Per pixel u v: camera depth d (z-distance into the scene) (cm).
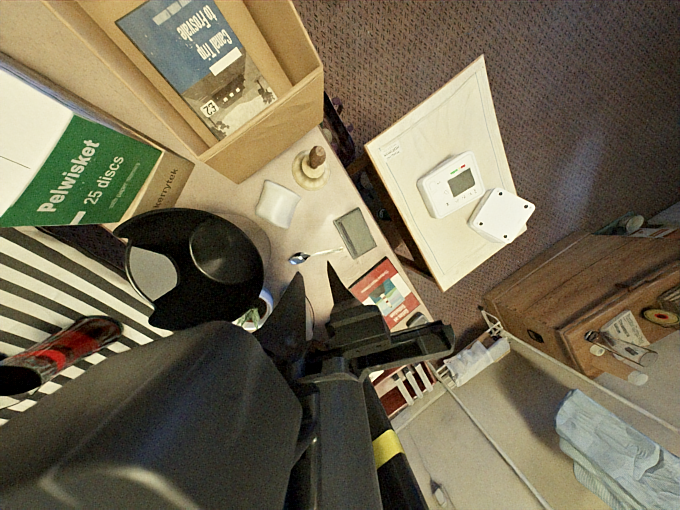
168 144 35.3
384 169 45.4
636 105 150.1
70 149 20.3
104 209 26.3
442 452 140.7
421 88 112.7
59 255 31.7
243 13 33.9
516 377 149.6
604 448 100.2
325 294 49.2
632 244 140.5
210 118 34.4
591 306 122.9
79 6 30.0
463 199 47.1
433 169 47.3
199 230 38.0
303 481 7.3
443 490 129.1
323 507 7.1
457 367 142.5
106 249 95.4
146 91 26.2
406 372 52.2
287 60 32.5
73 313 33.4
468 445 136.9
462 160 44.0
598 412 105.2
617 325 119.3
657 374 126.9
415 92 112.4
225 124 35.0
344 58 100.5
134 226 24.4
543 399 135.9
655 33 139.6
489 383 154.5
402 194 48.0
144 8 30.7
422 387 57.8
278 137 30.5
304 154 39.3
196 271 38.9
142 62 32.5
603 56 135.4
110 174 24.4
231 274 41.3
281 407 5.2
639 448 97.6
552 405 132.5
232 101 34.6
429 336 10.9
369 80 105.3
